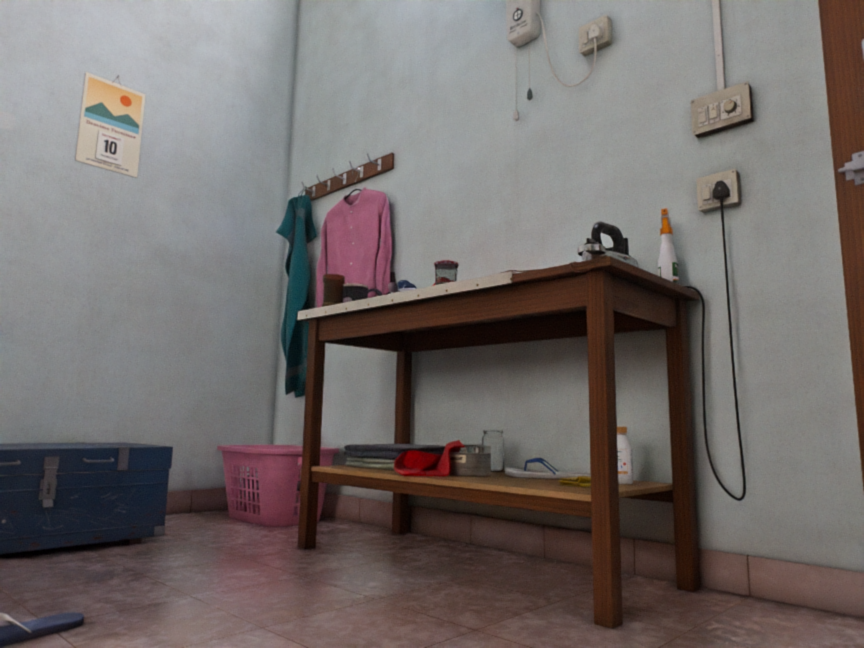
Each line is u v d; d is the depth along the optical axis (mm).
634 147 1962
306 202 3061
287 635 1221
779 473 1562
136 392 2694
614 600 1308
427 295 1767
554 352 2066
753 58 1742
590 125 2086
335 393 2846
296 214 3087
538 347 2112
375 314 1970
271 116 3340
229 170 3126
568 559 1920
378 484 1857
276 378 3199
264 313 3187
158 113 2891
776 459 1571
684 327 1722
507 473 1817
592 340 1413
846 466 1468
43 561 1805
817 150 1600
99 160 2677
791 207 1624
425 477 1746
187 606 1398
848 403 1481
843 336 1506
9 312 2386
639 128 1958
